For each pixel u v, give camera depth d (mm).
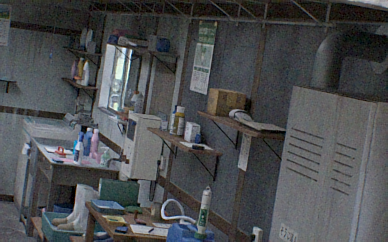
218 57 5580
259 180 4722
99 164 7776
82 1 9630
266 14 4899
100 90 8812
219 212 5234
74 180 7571
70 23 9836
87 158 8025
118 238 5273
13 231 8519
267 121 4715
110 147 8087
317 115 3007
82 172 7582
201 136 5709
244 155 4953
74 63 9475
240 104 4929
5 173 9822
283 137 4233
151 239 5331
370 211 2705
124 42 7014
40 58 9789
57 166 7509
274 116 4635
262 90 4832
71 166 7531
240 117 4655
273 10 4814
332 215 2819
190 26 6208
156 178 6420
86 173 7592
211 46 5720
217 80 5546
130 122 6575
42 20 9750
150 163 6449
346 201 2744
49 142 8979
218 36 5629
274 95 4668
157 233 5440
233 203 5038
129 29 7948
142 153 6425
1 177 9815
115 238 5268
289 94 4488
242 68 5159
